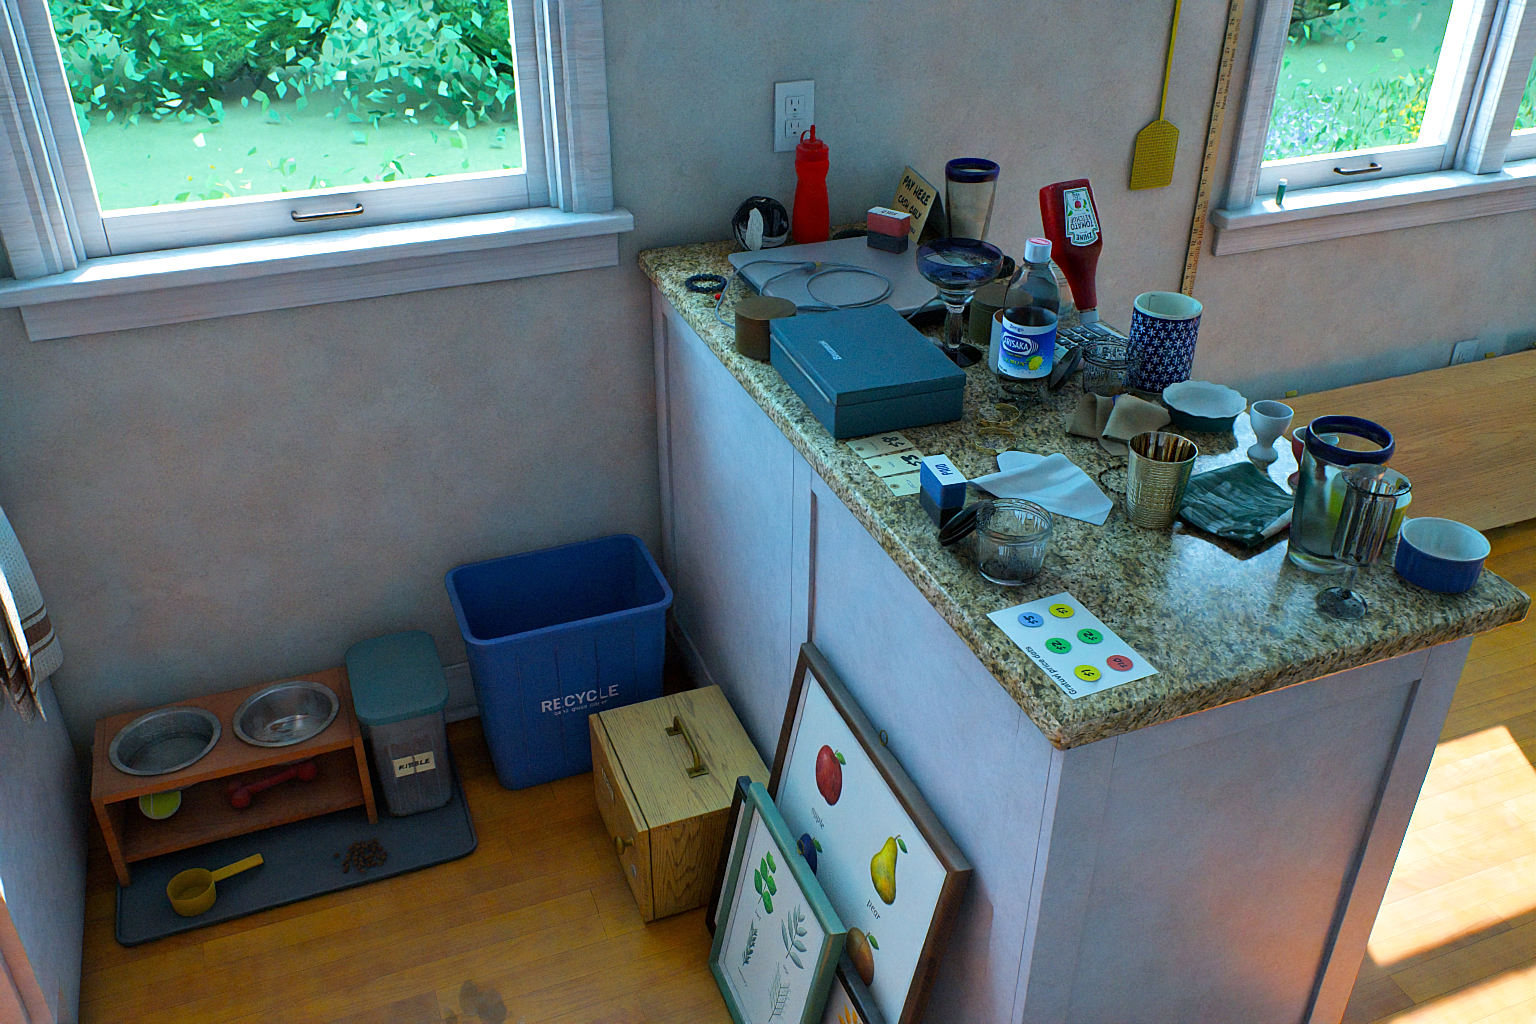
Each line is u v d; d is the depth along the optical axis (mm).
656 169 2222
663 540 2580
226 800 2313
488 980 2061
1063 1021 1491
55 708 2260
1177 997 1574
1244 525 1490
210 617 2318
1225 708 1319
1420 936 2145
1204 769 1369
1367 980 2070
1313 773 1448
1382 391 3027
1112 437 1647
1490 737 2565
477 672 2279
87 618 2235
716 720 2273
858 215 2406
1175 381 1785
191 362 2093
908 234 2309
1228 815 1427
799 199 2258
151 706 2359
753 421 1959
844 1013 1730
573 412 2386
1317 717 1399
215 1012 2008
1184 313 1806
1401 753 1480
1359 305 2991
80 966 2076
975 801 1483
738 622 2230
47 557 2159
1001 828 1434
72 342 2012
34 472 2085
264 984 2052
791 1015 1828
